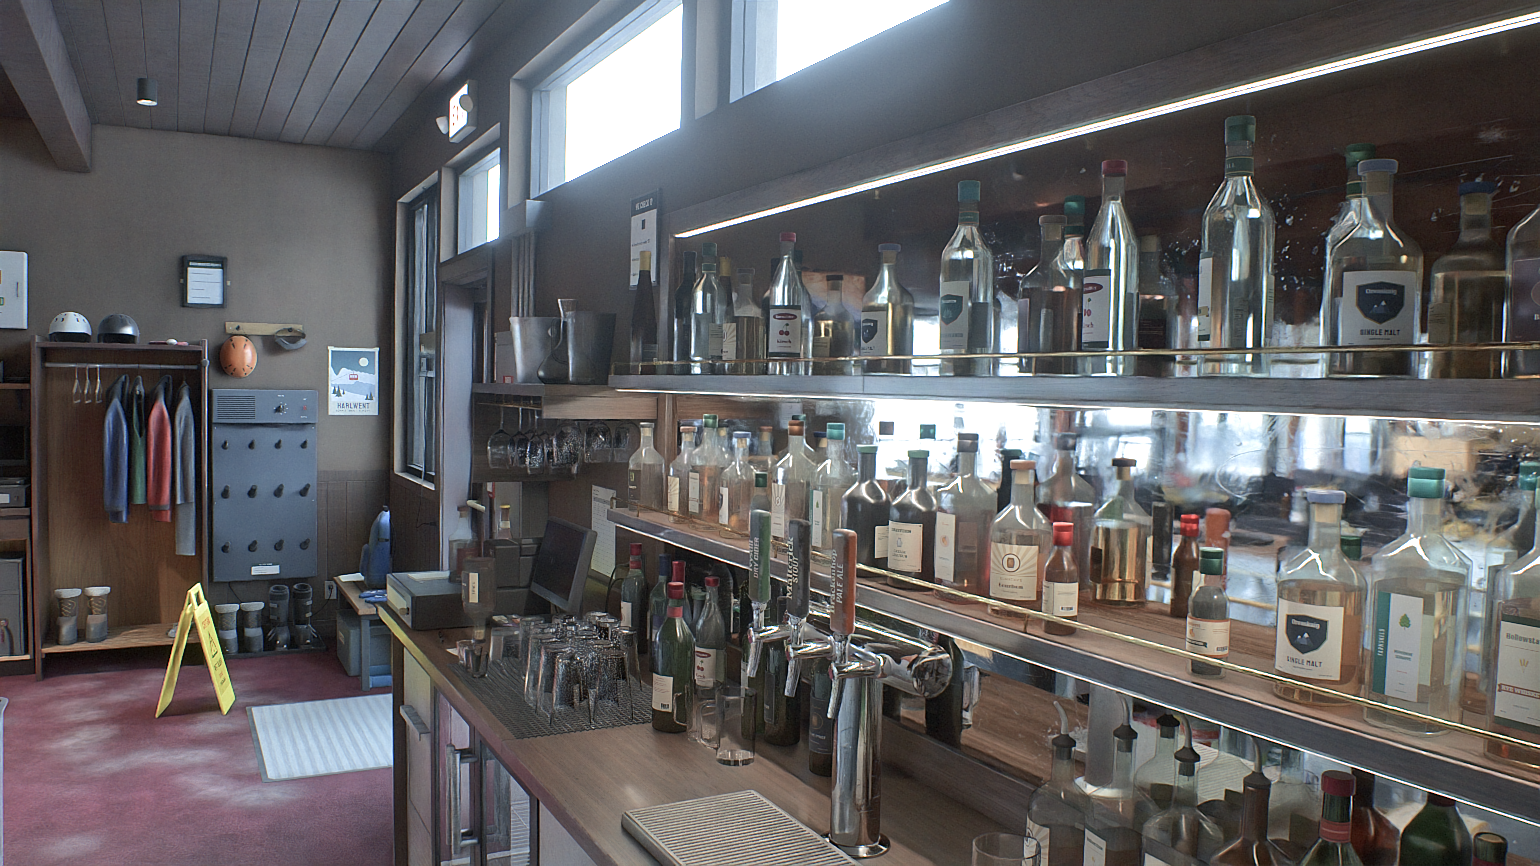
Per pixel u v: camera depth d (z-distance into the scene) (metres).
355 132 6.403
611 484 3.524
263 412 6.575
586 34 3.969
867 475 1.998
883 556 1.985
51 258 6.108
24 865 3.525
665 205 3.136
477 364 5.726
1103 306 1.451
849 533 1.548
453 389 5.687
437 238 5.801
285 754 4.713
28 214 6.041
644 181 3.274
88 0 4.105
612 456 3.514
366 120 6.101
